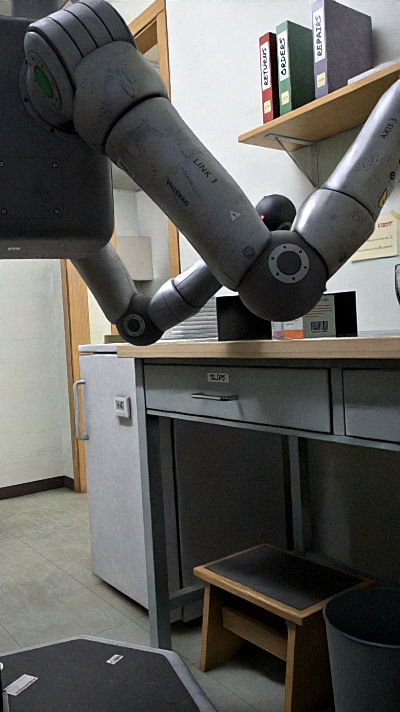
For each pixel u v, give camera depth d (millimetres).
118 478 1789
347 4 1596
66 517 2774
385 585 1540
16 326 3203
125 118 622
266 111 1594
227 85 2013
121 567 1811
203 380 1249
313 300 619
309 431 1018
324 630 1291
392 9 1487
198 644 1580
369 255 1587
